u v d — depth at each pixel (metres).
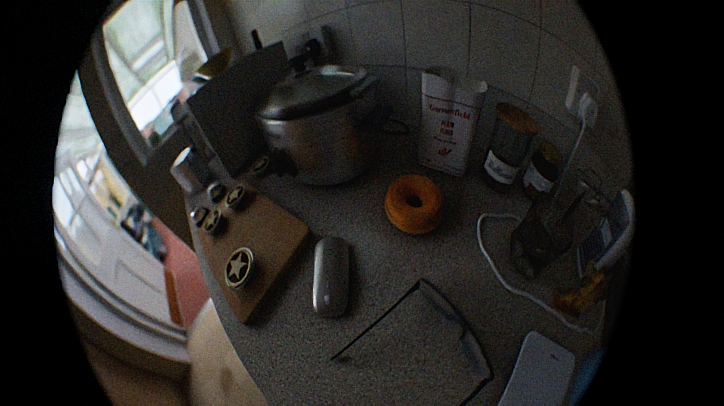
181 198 0.681
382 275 0.238
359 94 0.227
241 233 0.317
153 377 0.406
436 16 0.220
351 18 0.327
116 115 0.249
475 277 0.198
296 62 0.265
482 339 0.148
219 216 0.331
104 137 0.205
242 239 0.307
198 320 1.084
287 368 0.182
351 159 0.306
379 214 0.299
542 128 0.192
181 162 0.413
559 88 0.114
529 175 0.217
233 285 0.228
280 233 0.297
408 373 0.155
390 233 0.274
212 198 0.424
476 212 0.254
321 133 0.260
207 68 0.338
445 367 0.146
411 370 0.156
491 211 0.246
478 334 0.154
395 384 0.150
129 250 0.802
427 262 0.232
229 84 0.362
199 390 0.682
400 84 0.387
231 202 0.352
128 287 0.576
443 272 0.218
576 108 0.087
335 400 0.150
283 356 0.192
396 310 0.206
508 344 0.127
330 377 0.170
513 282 0.171
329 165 0.305
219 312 0.242
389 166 0.362
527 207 0.224
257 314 0.232
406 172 0.342
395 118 0.468
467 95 0.198
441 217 0.246
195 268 1.445
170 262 1.581
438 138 0.276
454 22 0.206
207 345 0.947
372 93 0.276
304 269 0.268
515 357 0.110
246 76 0.391
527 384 0.069
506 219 0.228
